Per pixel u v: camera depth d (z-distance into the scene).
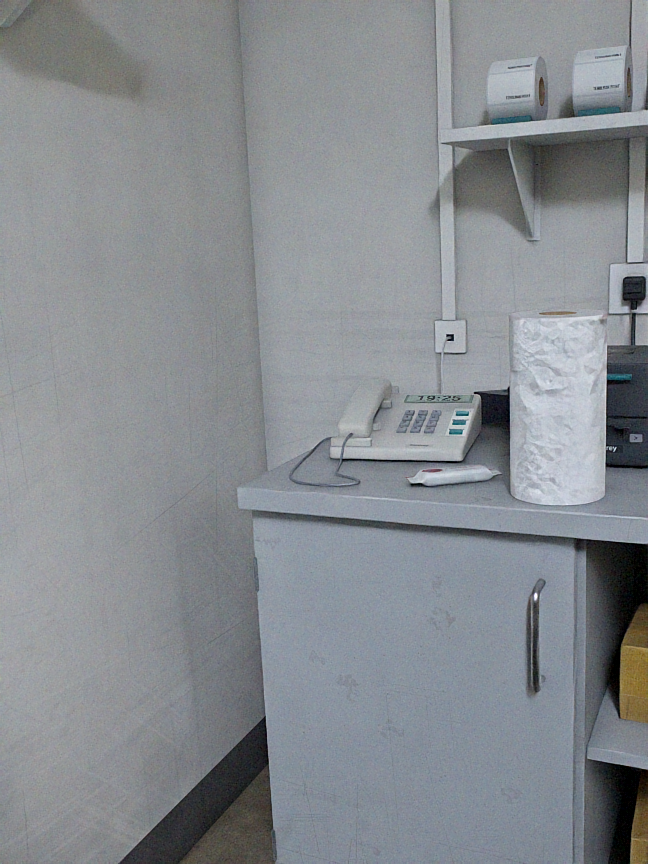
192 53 1.616
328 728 1.332
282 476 1.320
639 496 1.141
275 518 1.296
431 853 1.304
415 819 1.303
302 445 1.884
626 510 1.088
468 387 1.716
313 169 1.753
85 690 1.424
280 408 1.888
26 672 1.305
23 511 1.287
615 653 1.446
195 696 1.712
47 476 1.327
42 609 1.330
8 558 1.264
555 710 1.183
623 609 1.517
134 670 1.537
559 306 1.619
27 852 1.322
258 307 1.861
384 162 1.694
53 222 1.317
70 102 1.339
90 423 1.409
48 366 1.320
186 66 1.601
